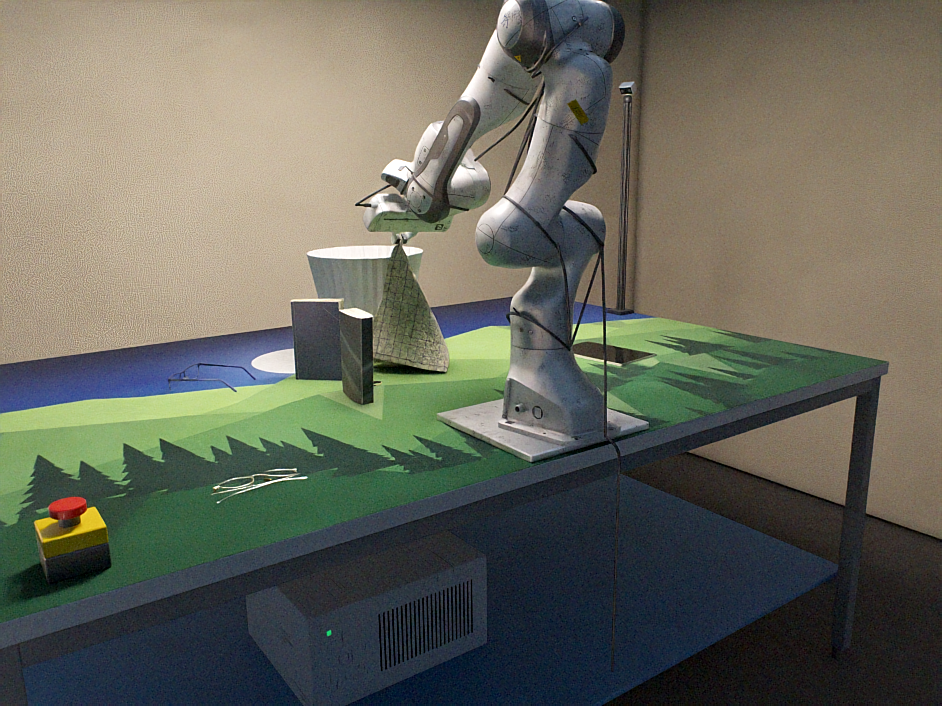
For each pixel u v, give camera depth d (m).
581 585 1.932
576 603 1.853
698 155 3.185
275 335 2.213
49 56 2.048
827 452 2.920
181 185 2.304
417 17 2.667
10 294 2.092
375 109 2.634
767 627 2.168
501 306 2.624
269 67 2.396
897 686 1.918
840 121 2.700
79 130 2.120
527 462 1.247
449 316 2.461
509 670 1.610
